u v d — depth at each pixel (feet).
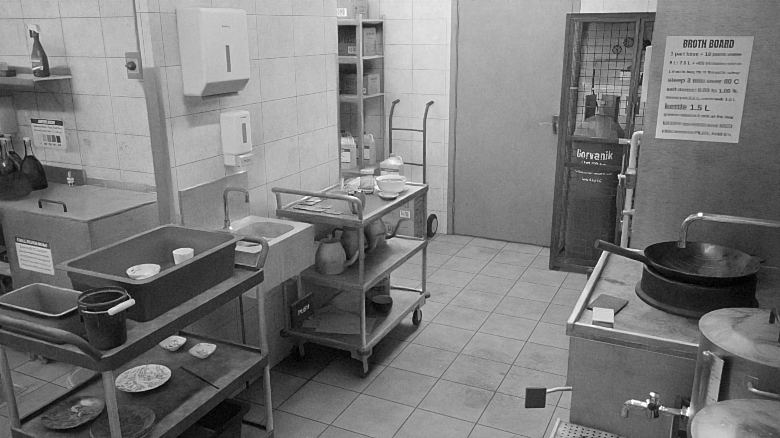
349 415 10.027
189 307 7.025
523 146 17.090
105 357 5.862
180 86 8.660
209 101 9.196
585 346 6.952
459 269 16.010
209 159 9.342
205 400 7.231
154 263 8.078
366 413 10.075
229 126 9.340
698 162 8.604
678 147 8.663
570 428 7.113
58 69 11.775
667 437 6.818
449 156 18.029
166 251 8.254
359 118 17.288
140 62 10.618
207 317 9.726
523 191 17.413
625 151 14.452
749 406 4.302
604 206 15.270
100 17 11.018
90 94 11.605
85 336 6.380
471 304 13.992
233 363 8.143
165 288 6.801
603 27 15.428
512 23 16.384
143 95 11.055
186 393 7.482
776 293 7.899
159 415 7.061
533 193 17.306
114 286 6.640
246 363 8.141
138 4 8.054
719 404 4.347
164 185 8.669
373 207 10.906
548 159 16.890
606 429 7.098
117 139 11.605
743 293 7.193
